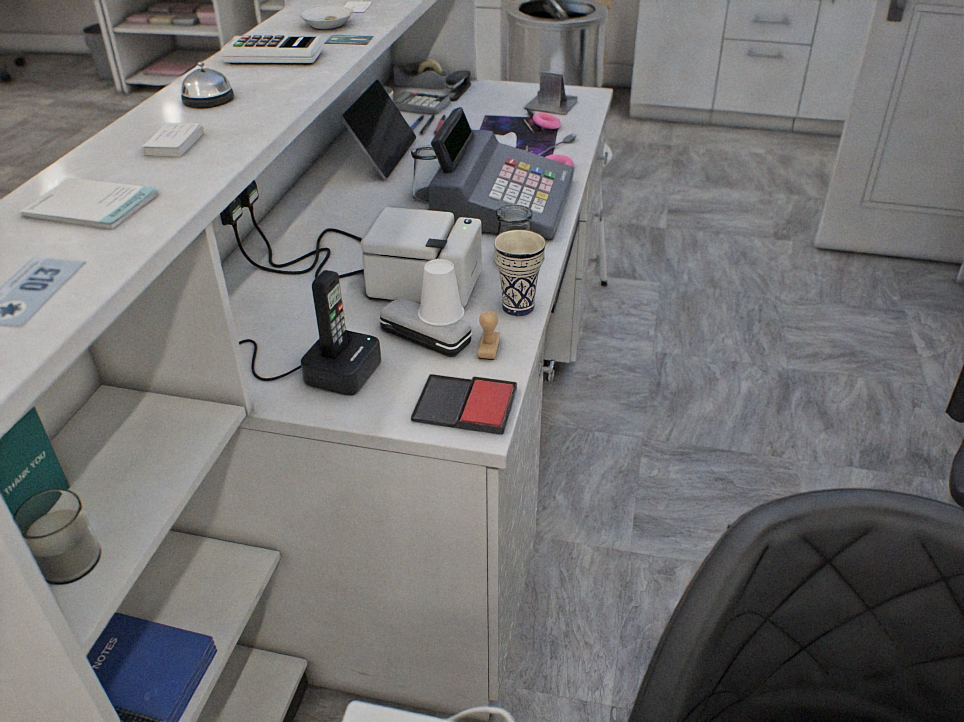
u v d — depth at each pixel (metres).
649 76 4.025
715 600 0.989
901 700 1.108
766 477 2.229
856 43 3.723
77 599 1.000
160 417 1.265
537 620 1.883
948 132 2.811
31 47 5.244
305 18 1.668
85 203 1.068
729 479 2.225
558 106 2.292
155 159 1.192
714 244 3.214
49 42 5.195
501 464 1.235
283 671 1.675
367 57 1.574
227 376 1.252
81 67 4.995
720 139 4.016
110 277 0.938
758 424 2.397
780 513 1.009
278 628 1.650
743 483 2.213
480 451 1.229
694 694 1.038
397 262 1.482
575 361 2.497
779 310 2.855
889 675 1.104
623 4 4.341
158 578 1.442
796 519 1.013
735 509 2.140
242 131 1.269
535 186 1.795
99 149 1.224
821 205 3.469
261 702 1.620
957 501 1.568
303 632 1.637
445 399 1.317
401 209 1.563
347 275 1.611
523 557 1.759
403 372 1.376
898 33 2.663
